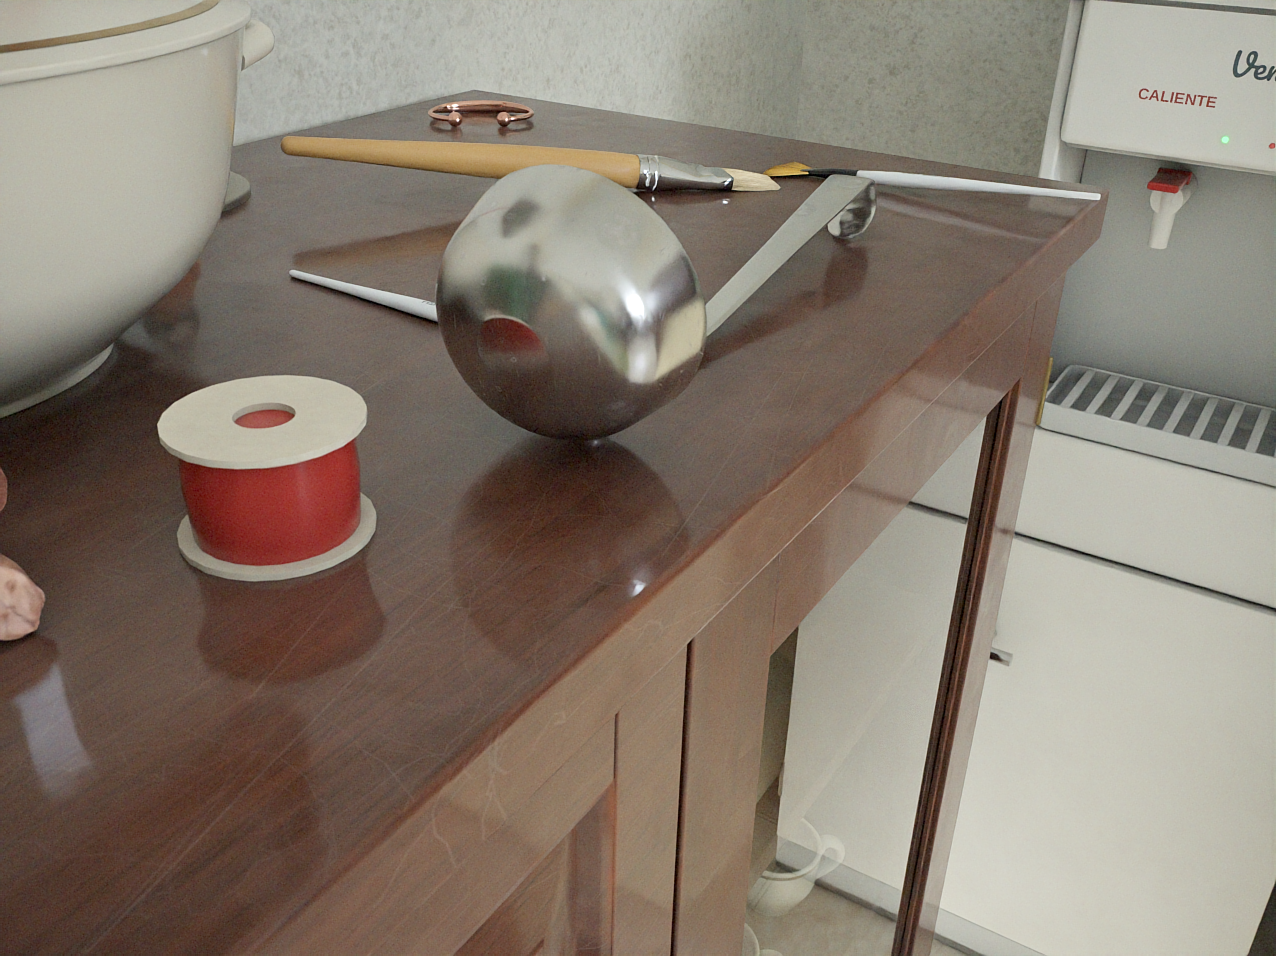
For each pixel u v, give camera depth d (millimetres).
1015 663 1095
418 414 397
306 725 260
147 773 246
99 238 351
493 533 331
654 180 637
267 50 471
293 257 535
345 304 485
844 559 481
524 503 346
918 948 900
